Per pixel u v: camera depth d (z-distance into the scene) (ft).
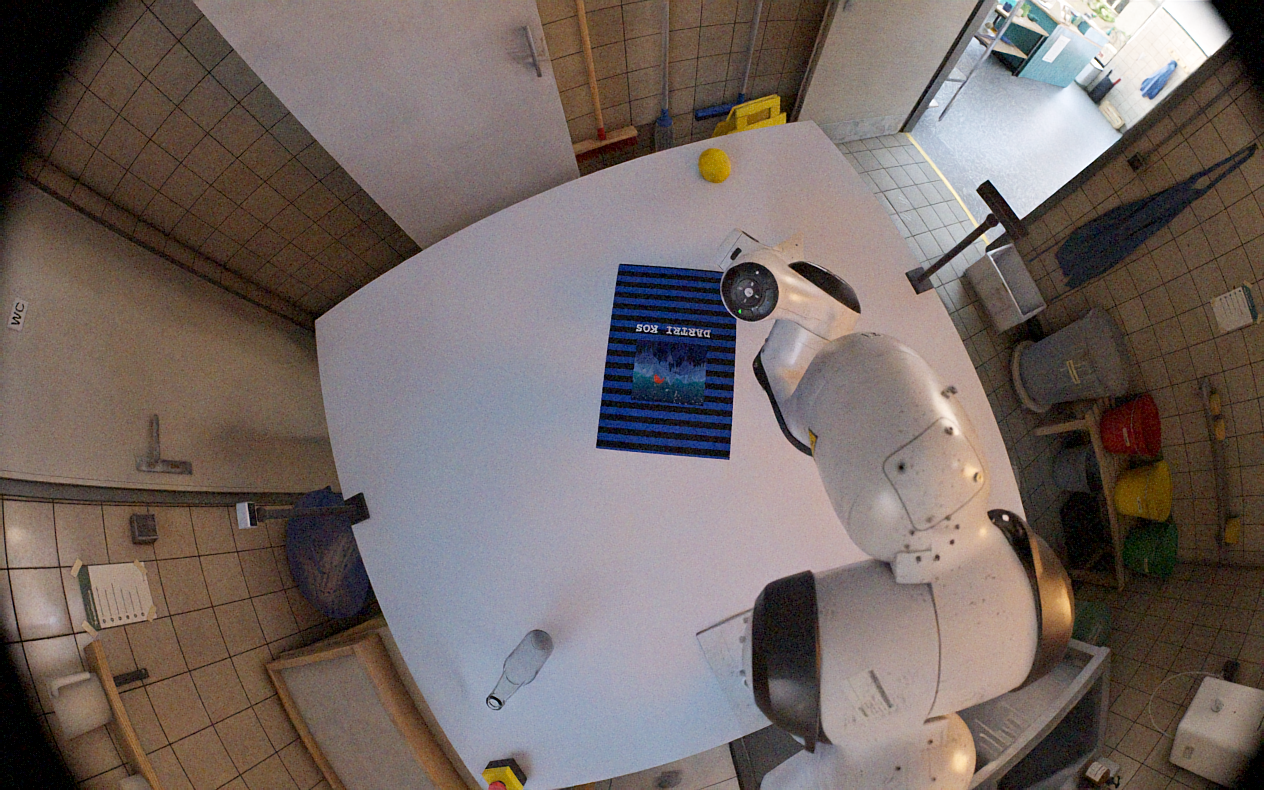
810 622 0.587
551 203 2.656
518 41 1.984
